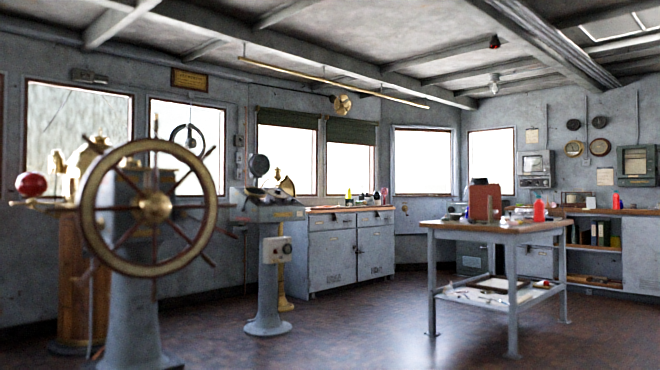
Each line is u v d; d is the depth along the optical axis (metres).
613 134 4.770
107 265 2.237
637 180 4.483
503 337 3.195
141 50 3.788
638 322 3.568
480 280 3.772
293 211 3.333
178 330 3.336
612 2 2.865
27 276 3.165
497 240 2.910
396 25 3.272
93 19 3.171
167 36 3.518
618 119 4.740
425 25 3.271
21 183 2.760
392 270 5.216
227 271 4.368
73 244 2.884
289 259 3.331
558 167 5.163
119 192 2.415
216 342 3.075
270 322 3.276
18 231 3.131
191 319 3.621
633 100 4.646
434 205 5.853
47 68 3.279
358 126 5.492
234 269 4.427
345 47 3.778
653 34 3.388
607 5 2.911
